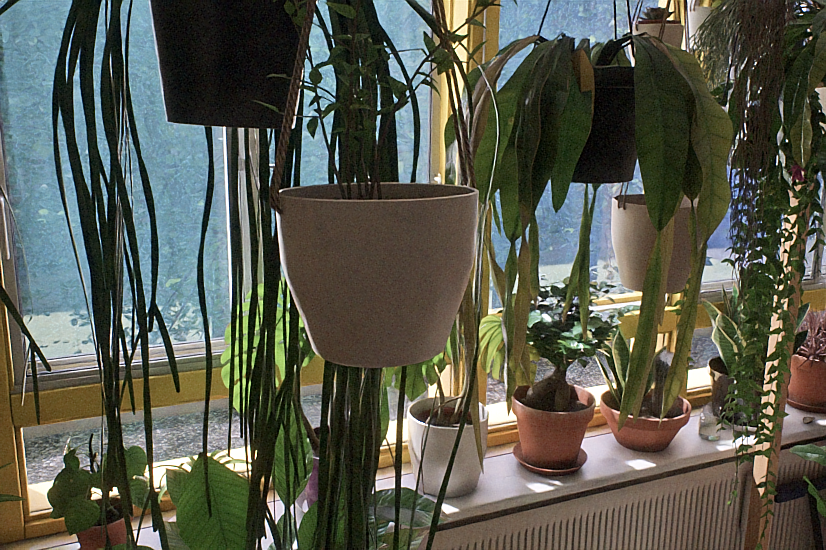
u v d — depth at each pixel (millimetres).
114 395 723
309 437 1978
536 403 2136
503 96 861
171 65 698
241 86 692
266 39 689
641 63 803
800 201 1294
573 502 2217
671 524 2400
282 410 936
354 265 492
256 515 956
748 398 1330
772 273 1321
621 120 871
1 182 1634
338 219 487
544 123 815
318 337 533
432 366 1883
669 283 1296
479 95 858
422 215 490
